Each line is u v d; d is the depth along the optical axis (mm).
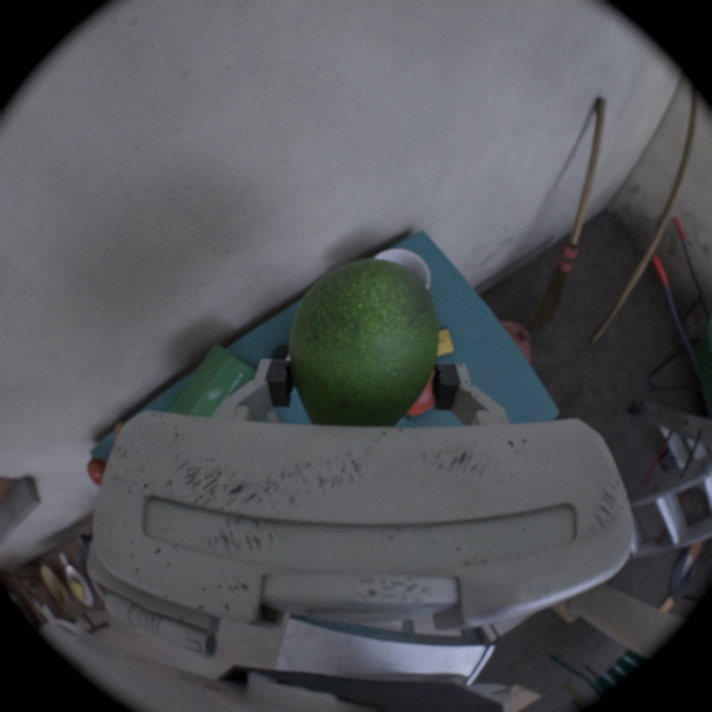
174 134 214
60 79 76
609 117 545
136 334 407
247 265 446
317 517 88
